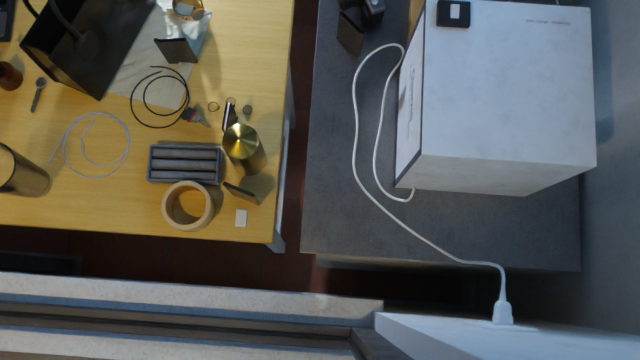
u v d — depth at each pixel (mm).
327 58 1011
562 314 1032
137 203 991
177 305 962
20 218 984
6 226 1741
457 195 956
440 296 1699
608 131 912
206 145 1015
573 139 718
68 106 1031
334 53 1013
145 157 1010
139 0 1014
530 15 757
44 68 965
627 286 825
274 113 1029
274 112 1030
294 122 1744
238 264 1718
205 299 964
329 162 968
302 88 1846
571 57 744
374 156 965
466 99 730
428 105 728
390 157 970
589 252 946
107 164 1003
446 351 429
